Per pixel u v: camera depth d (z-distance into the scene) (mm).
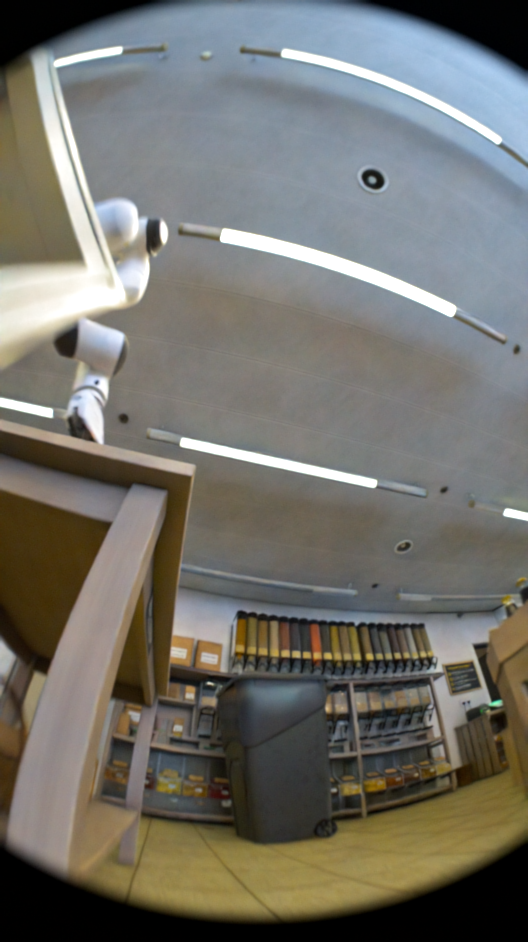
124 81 976
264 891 268
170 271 1823
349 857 504
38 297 170
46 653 873
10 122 140
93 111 1099
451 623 3766
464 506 2817
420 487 2693
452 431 2388
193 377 2217
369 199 1531
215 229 1549
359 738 2142
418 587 3519
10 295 137
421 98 937
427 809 1103
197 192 1541
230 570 3309
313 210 1601
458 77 798
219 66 974
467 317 1739
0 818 109
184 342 2083
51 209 191
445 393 2218
